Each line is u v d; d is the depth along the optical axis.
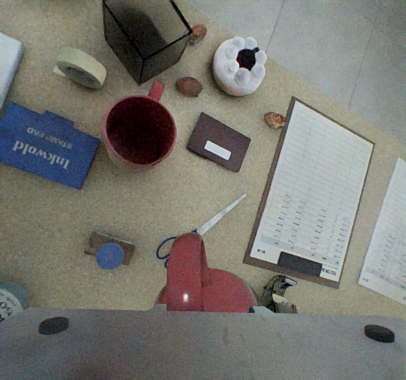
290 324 0.067
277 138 0.469
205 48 0.420
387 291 0.568
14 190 0.331
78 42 0.356
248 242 0.449
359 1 1.534
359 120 0.539
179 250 0.116
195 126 0.411
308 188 0.488
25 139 0.322
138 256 0.385
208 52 0.422
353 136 0.527
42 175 0.329
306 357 0.051
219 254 0.430
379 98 1.599
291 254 0.467
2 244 0.327
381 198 0.563
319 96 0.502
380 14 1.595
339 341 0.058
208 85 0.422
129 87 0.379
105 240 0.348
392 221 0.573
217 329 0.063
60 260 0.349
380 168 0.561
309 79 1.411
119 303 0.376
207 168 0.422
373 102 1.581
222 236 0.432
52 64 0.345
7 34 0.328
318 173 0.496
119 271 0.375
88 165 0.348
